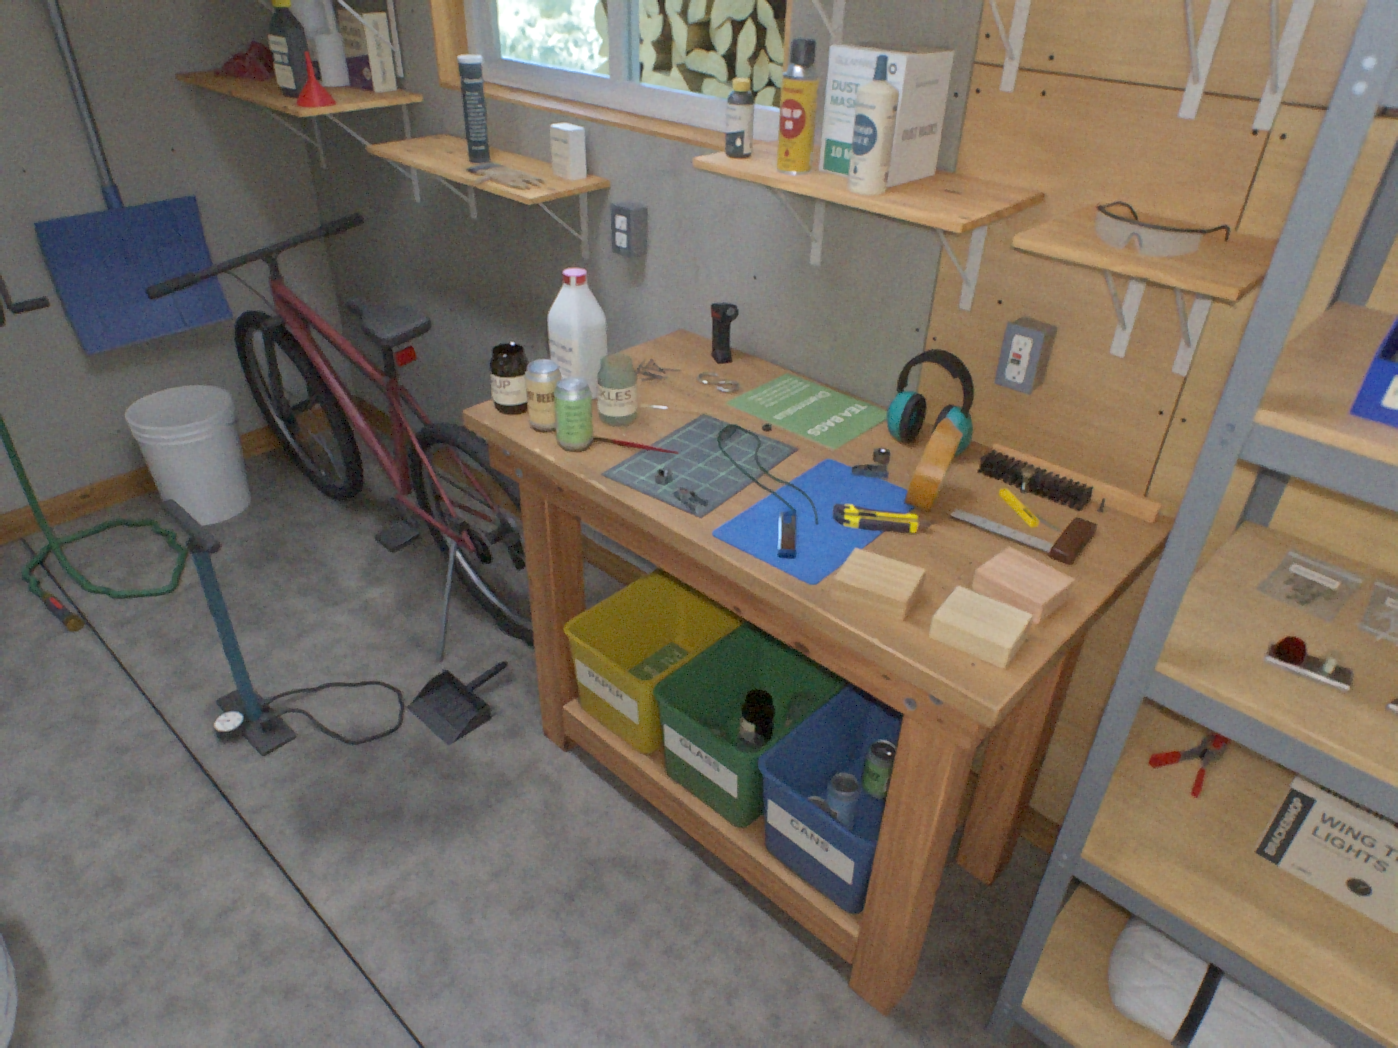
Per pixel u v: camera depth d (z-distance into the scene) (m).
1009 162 1.532
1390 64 0.815
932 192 1.492
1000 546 1.483
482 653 2.589
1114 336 1.519
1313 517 1.424
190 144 2.900
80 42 2.601
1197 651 1.221
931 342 1.768
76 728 2.329
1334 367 1.097
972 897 1.983
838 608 1.344
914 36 1.558
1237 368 0.997
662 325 2.273
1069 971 1.701
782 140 1.548
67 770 2.218
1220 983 1.571
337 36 2.590
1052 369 1.622
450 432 2.273
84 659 2.537
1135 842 1.430
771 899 1.885
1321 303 1.307
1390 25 0.805
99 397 3.002
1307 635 1.253
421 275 2.968
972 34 1.492
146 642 2.599
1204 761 1.541
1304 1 1.186
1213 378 1.445
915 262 1.724
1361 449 0.950
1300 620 1.279
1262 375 0.983
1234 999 1.545
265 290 3.250
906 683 1.319
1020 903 1.974
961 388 1.762
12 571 2.855
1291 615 1.288
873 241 1.769
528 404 1.751
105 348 2.860
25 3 2.484
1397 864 1.272
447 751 2.291
